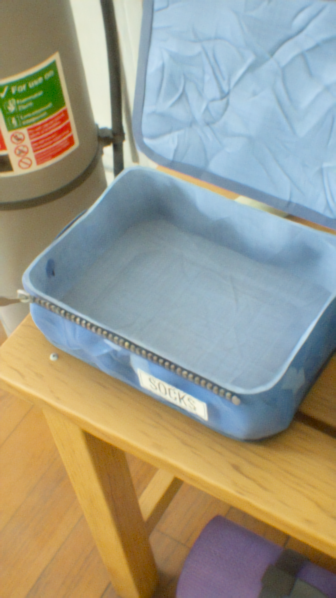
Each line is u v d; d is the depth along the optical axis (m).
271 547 0.910
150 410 0.575
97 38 1.060
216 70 0.577
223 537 0.911
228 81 0.575
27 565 1.029
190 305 0.627
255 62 0.558
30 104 0.876
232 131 0.588
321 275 0.615
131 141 1.177
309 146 0.558
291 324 0.604
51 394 0.595
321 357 0.547
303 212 0.582
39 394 0.596
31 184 0.953
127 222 0.680
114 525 0.794
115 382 0.595
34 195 0.966
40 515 1.071
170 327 0.616
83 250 0.640
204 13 0.567
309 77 0.540
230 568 0.886
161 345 0.606
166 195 0.659
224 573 0.885
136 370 0.561
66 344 0.598
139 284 0.648
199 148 0.613
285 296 0.621
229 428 0.537
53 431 0.692
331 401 0.562
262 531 1.020
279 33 0.539
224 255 0.652
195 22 0.573
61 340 0.600
